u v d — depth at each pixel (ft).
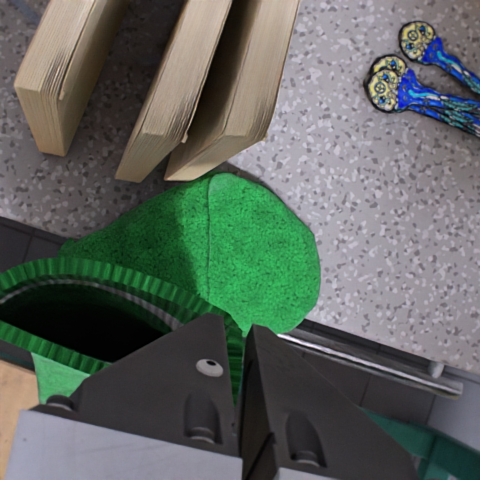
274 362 0.788
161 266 1.578
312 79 1.711
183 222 1.572
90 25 1.027
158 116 0.981
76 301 1.004
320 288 1.710
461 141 1.748
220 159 1.249
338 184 1.716
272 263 1.666
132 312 0.937
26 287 0.891
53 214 1.647
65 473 0.593
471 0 1.754
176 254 1.572
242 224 1.662
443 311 1.741
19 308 0.978
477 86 1.736
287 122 1.704
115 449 0.615
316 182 1.710
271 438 0.693
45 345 0.843
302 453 0.671
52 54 0.965
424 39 1.732
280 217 1.672
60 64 0.967
